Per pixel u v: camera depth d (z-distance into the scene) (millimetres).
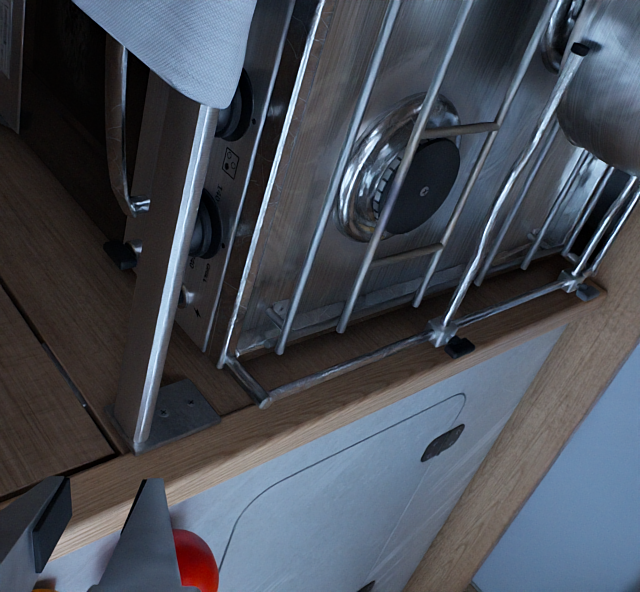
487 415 814
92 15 321
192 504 487
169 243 347
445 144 461
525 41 495
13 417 422
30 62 574
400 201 465
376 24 392
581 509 958
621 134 455
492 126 464
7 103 622
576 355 800
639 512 898
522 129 567
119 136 431
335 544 744
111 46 400
